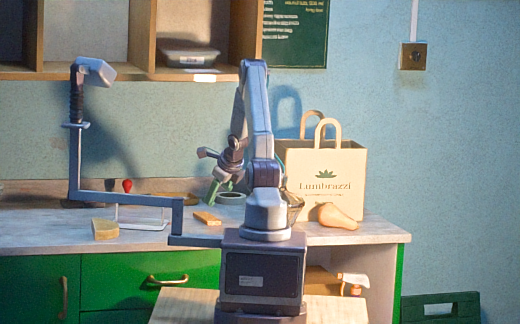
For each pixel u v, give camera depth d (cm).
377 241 377.4
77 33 394.7
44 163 400.0
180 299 344.9
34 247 346.7
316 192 388.0
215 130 414.9
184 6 403.3
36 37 365.6
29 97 394.9
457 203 446.4
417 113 435.6
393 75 430.4
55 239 354.1
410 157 437.7
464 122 441.5
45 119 397.6
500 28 439.3
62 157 401.4
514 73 444.0
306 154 385.1
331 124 426.8
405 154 437.0
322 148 402.1
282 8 413.5
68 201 398.0
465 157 444.1
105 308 358.2
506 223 453.7
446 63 435.5
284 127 421.9
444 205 445.0
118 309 360.5
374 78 428.5
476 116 442.5
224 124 415.5
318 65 420.7
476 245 451.6
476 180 447.0
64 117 399.3
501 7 438.0
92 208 391.9
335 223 380.9
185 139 412.4
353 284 396.1
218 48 409.2
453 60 436.1
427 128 437.7
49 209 387.9
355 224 380.0
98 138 403.7
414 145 437.4
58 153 400.8
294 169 385.1
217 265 366.0
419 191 441.1
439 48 433.7
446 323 421.4
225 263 317.7
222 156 363.4
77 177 322.8
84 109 400.7
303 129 399.5
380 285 396.1
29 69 372.0
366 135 431.3
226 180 364.4
